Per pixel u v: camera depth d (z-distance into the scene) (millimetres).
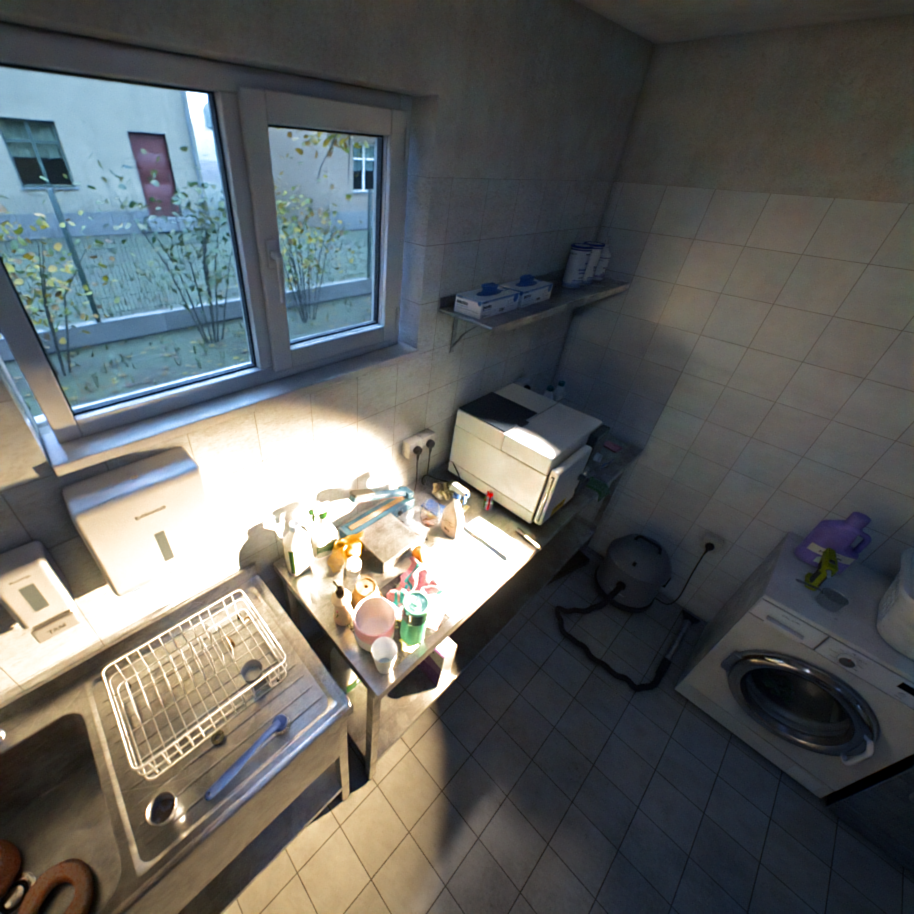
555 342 2444
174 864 929
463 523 1735
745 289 1827
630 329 2233
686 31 1579
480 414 1867
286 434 1370
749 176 1693
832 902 1550
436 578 1545
